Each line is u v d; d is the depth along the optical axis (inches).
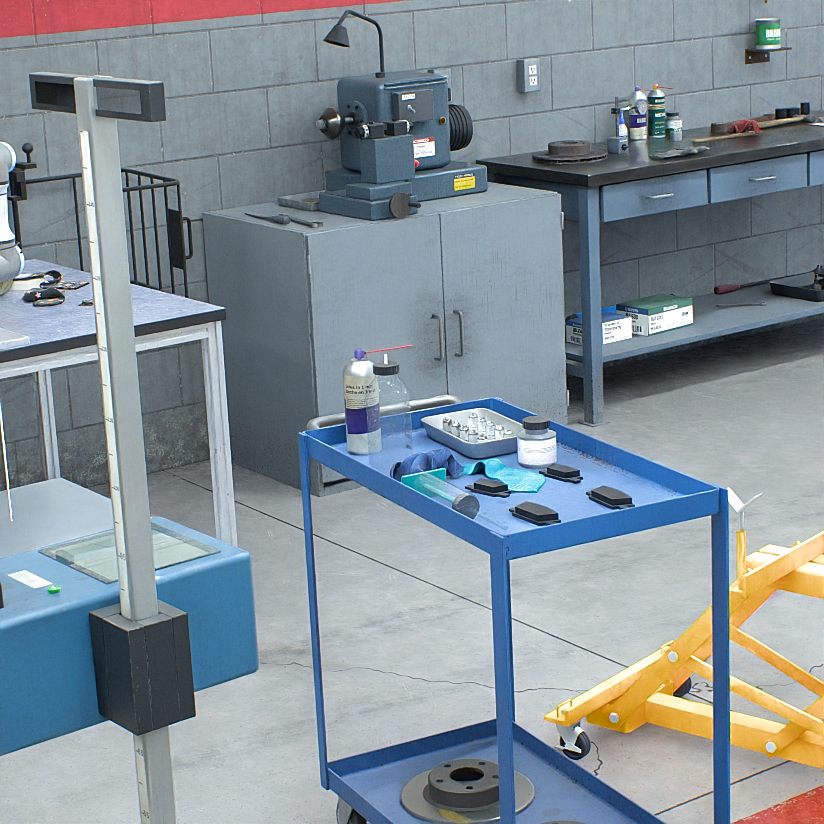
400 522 235.43
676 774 166.21
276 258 244.16
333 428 149.27
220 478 195.53
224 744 176.39
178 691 112.47
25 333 185.03
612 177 264.77
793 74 316.17
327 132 253.93
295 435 248.45
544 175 269.61
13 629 110.02
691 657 165.22
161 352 258.17
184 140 254.49
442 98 258.07
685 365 303.43
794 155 285.43
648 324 284.30
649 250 304.91
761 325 291.22
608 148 281.89
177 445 262.13
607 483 137.27
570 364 274.63
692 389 289.22
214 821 161.81
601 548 222.93
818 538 160.82
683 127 304.42
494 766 152.53
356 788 153.99
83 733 180.12
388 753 157.59
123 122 248.98
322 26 263.43
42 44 240.73
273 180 263.35
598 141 294.98
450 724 178.31
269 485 252.58
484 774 151.24
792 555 157.76
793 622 198.34
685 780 165.03
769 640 194.03
